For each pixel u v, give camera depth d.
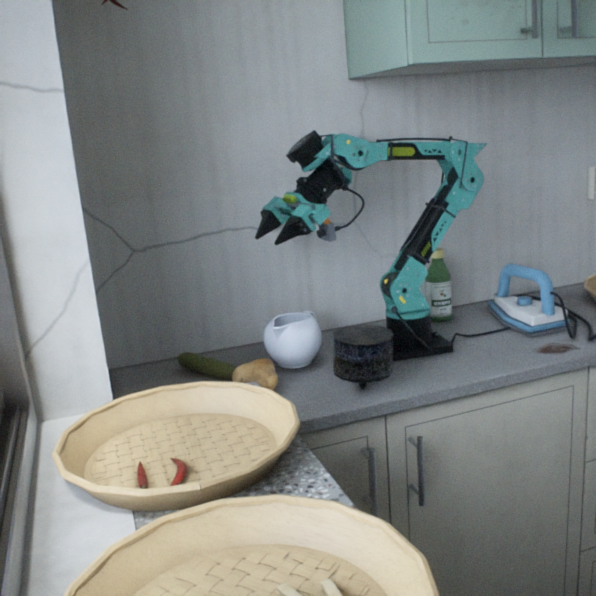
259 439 0.830
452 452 1.243
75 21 1.282
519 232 1.705
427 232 1.338
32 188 0.881
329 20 1.436
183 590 0.562
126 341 1.451
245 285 1.508
